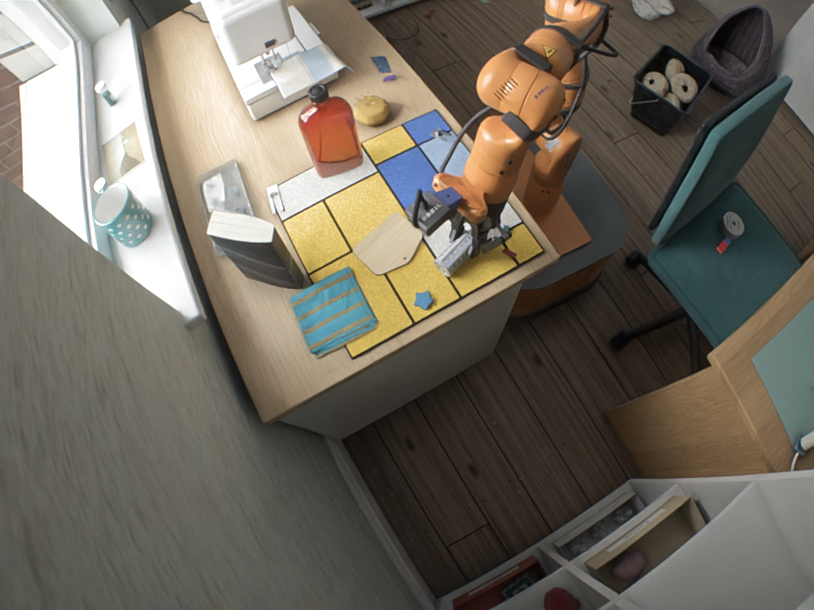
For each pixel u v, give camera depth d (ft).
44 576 0.622
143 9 4.917
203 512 1.428
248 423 2.482
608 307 5.160
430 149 2.956
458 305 2.633
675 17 6.964
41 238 1.134
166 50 3.498
